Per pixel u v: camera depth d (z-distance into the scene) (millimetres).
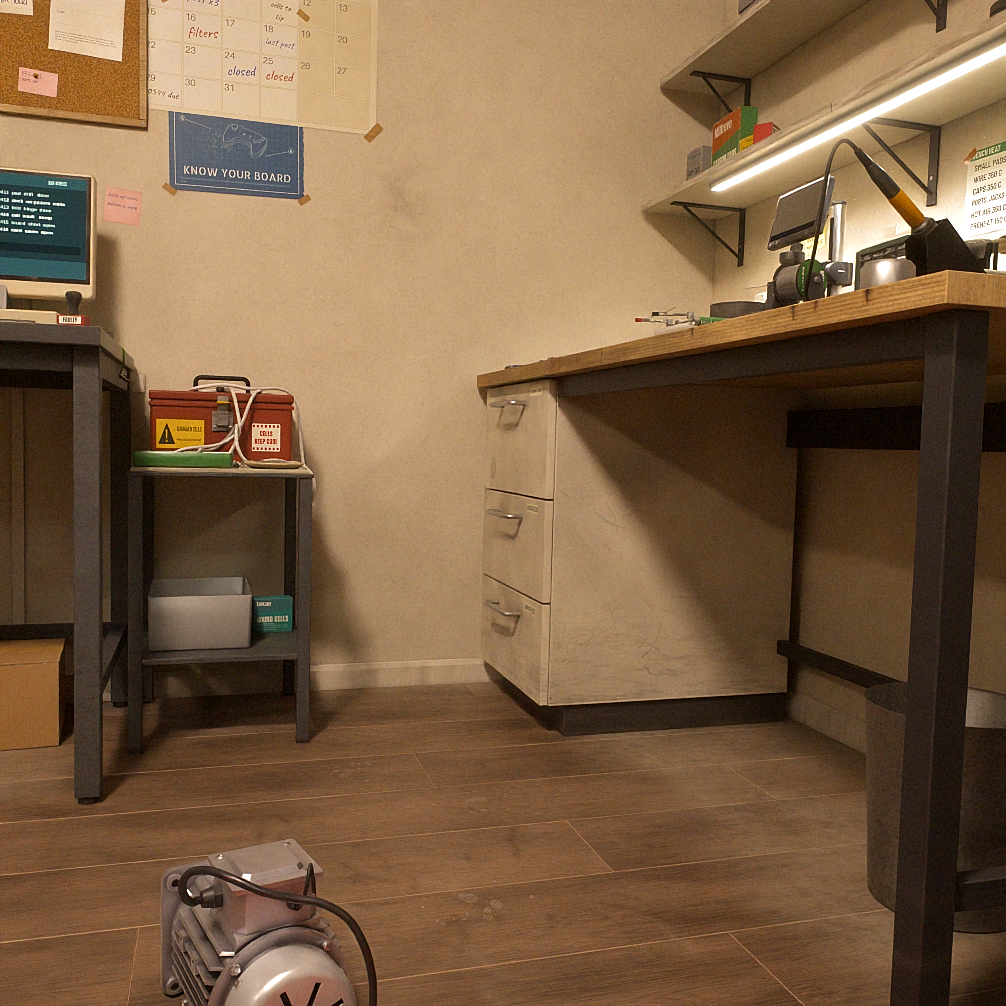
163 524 2212
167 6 2136
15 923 1192
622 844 1476
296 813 1564
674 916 1254
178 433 2005
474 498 2426
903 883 952
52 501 2140
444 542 2411
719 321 1246
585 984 1091
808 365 1126
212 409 2023
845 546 2035
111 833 1467
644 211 2478
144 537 2155
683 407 2028
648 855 1439
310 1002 894
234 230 2212
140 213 2151
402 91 2302
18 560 2116
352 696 2284
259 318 2242
